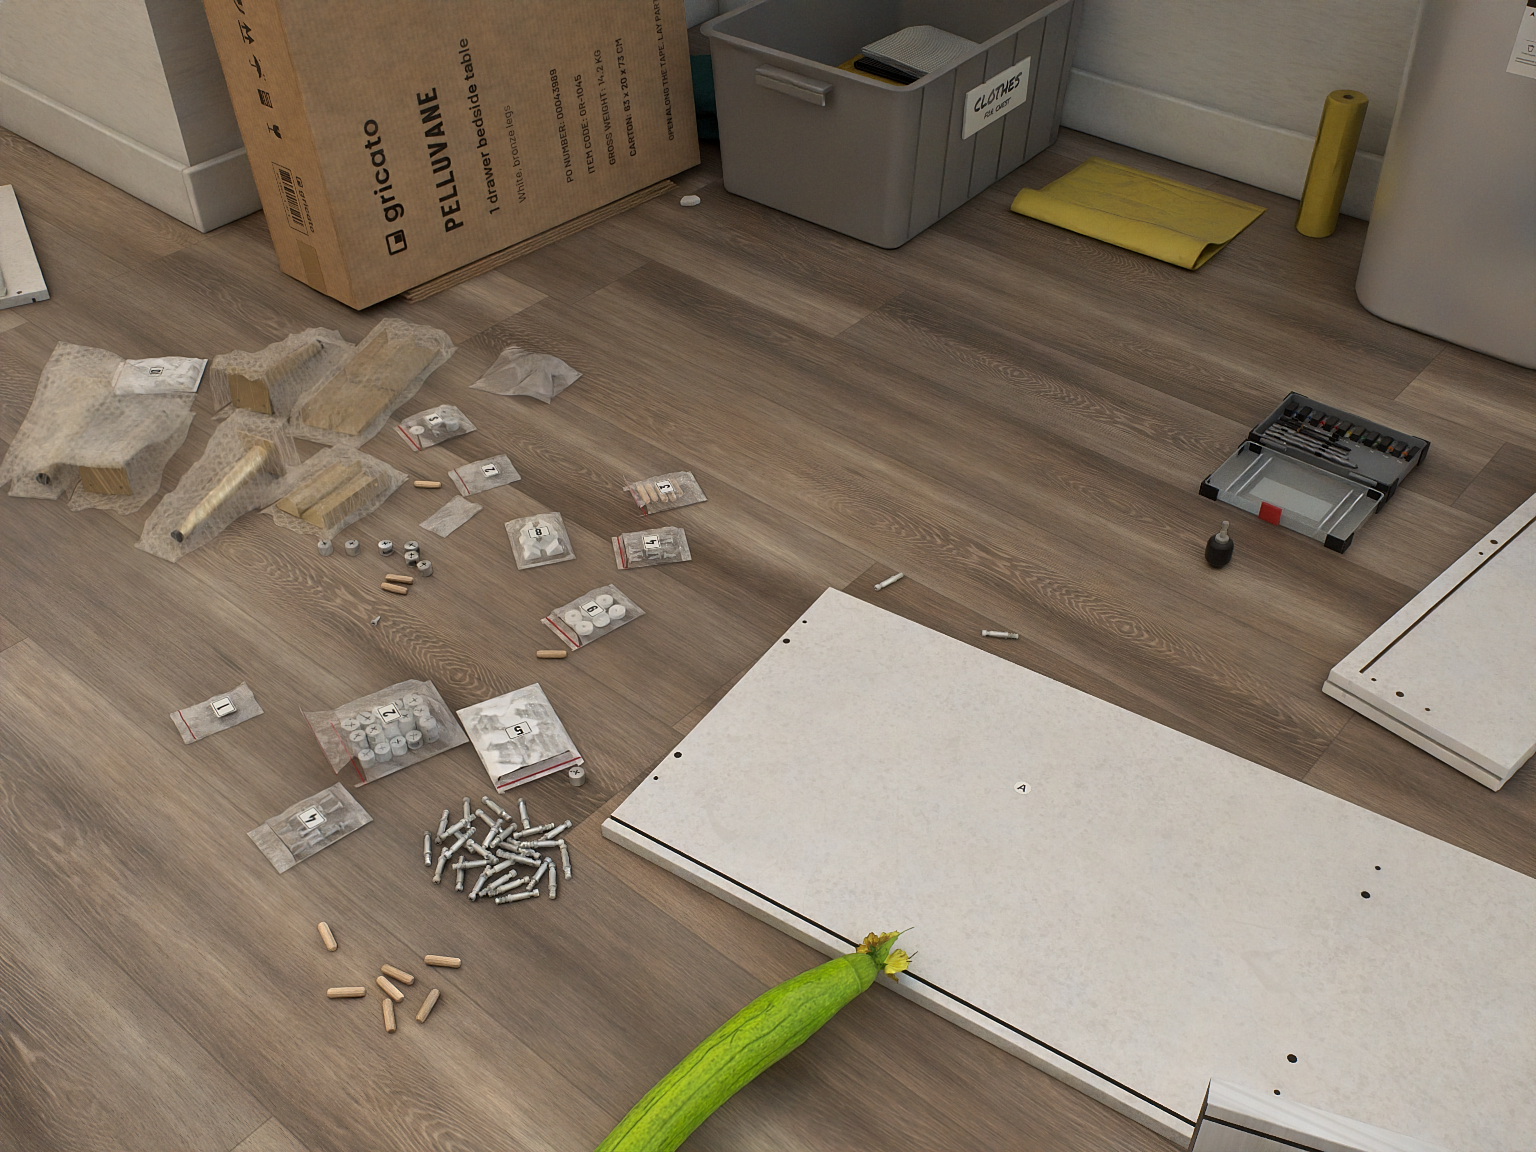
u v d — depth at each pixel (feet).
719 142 8.225
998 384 6.444
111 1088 3.974
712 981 4.206
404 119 6.582
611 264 7.228
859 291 7.032
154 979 4.223
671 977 4.216
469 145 6.861
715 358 6.605
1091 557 5.579
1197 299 6.962
